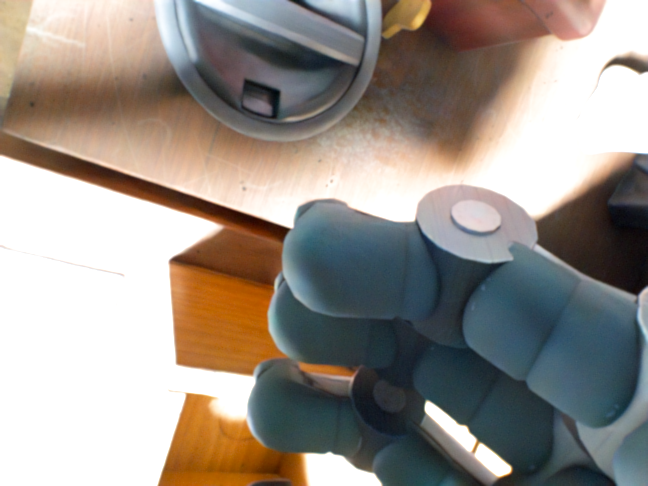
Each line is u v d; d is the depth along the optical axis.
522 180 0.276
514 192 0.275
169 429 0.189
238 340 0.230
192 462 0.355
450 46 0.228
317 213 0.060
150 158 0.186
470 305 0.056
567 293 0.050
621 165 0.310
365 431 0.082
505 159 0.266
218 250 0.329
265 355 0.225
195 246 0.321
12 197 0.269
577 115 0.281
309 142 0.213
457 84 0.239
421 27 0.222
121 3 0.169
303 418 0.081
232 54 0.167
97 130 0.176
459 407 0.071
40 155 0.360
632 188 0.306
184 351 0.197
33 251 0.280
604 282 0.336
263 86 0.182
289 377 0.085
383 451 0.083
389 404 0.085
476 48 0.217
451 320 0.061
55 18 0.162
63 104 0.169
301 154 0.213
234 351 0.216
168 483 0.335
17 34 0.816
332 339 0.074
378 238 0.057
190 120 0.189
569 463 0.062
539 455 0.065
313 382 0.087
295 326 0.074
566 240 0.307
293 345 0.075
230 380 0.195
